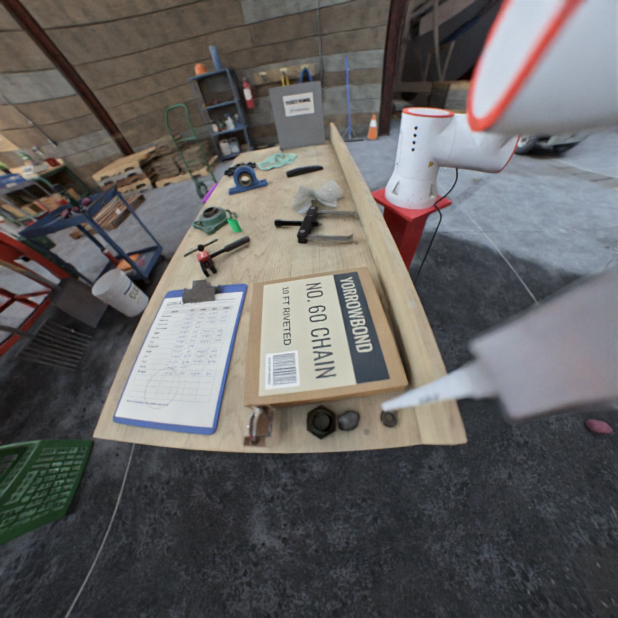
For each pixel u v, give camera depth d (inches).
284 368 11.78
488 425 37.04
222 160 160.62
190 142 151.96
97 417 47.09
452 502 30.91
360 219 21.78
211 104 127.64
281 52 108.42
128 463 40.24
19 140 136.31
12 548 33.44
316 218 22.73
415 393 5.61
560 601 23.57
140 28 98.09
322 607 25.29
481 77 4.09
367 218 18.54
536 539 26.27
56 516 33.81
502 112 3.43
